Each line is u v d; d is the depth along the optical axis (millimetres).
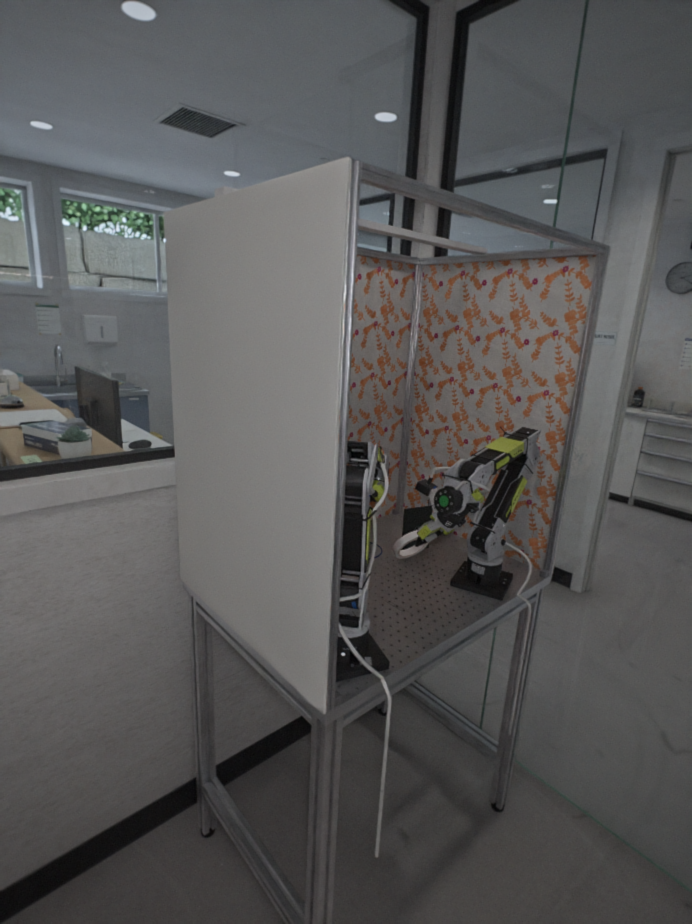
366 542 968
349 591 1013
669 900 1430
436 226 1760
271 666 1022
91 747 1355
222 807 1401
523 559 1512
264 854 1284
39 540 1148
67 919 1314
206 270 978
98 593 1268
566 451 1349
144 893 1381
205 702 1417
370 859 1498
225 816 1376
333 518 793
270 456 900
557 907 1398
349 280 709
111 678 1346
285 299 799
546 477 1419
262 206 810
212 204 925
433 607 1250
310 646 891
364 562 987
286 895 1204
